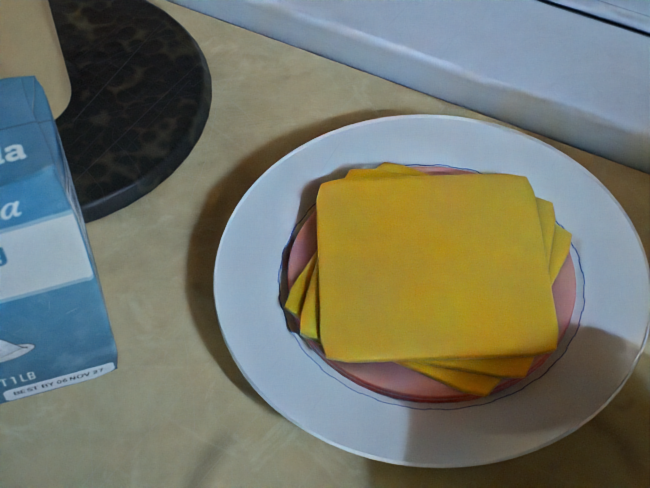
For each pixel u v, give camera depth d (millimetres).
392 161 492
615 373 424
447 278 441
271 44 557
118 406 438
